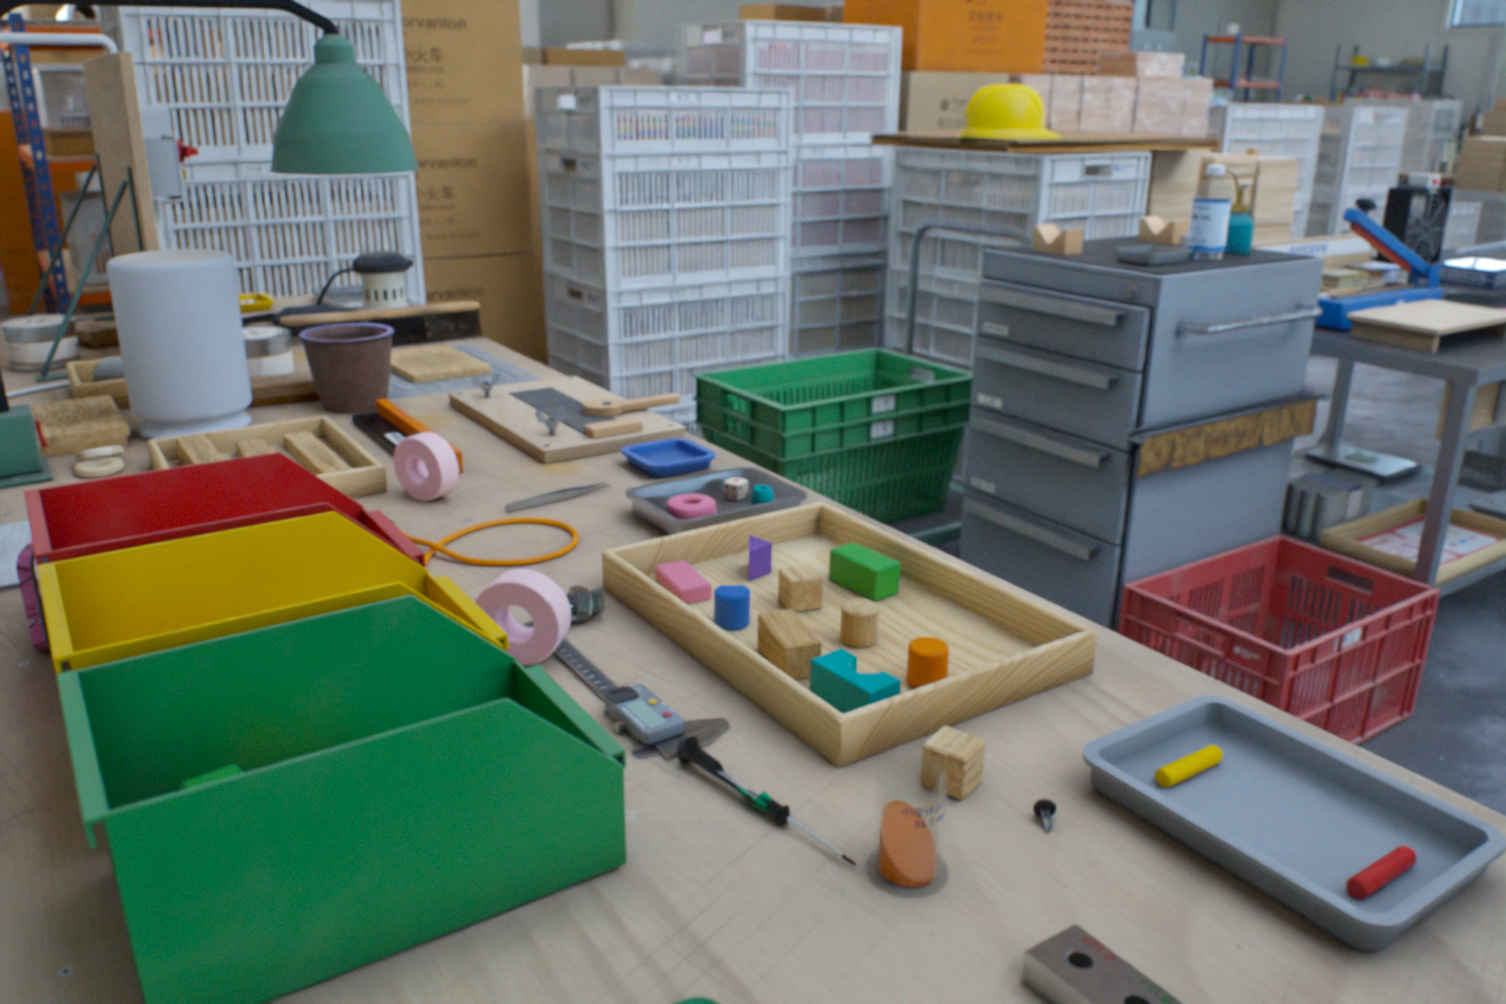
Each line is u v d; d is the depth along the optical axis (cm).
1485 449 341.6
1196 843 65.1
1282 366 239.6
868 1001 54.8
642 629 92.1
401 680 69.0
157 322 134.7
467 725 55.5
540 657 85.3
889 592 97.3
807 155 366.0
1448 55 1394.8
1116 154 309.4
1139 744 73.8
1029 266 235.9
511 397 154.8
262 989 53.4
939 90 388.3
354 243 277.7
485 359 182.6
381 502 120.2
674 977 56.1
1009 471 248.4
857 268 390.2
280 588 80.6
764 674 79.2
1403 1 1426.7
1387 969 56.8
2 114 619.4
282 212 267.8
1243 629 277.3
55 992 54.5
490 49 327.2
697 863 64.4
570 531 111.6
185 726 62.6
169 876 49.4
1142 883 63.2
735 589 91.4
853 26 361.0
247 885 51.5
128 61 159.9
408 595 67.9
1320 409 473.9
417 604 68.2
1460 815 64.9
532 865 60.1
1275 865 60.7
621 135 297.1
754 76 347.6
